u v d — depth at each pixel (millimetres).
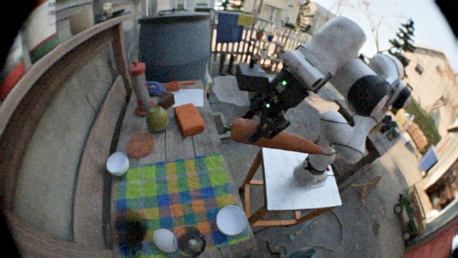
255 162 968
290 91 254
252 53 2739
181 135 618
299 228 1201
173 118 674
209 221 422
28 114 75
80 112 358
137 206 399
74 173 291
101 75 506
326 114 543
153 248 330
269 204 642
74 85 299
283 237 1136
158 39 693
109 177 556
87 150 334
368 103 199
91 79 412
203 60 974
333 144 526
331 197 701
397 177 1864
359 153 424
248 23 2082
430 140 2489
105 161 449
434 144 2396
